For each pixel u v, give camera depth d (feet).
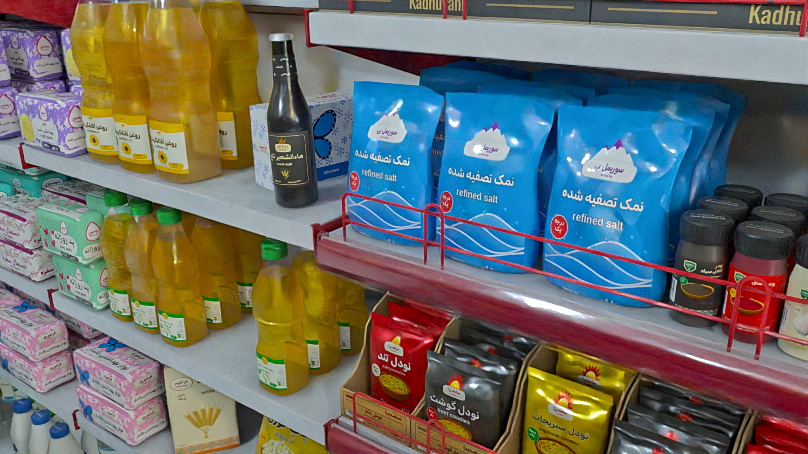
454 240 2.718
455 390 2.941
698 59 1.921
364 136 2.916
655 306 2.391
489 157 2.588
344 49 2.910
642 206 2.279
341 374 3.799
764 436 2.536
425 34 2.419
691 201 2.602
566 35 2.123
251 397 3.681
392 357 3.299
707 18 1.930
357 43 2.605
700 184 2.586
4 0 4.199
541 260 2.757
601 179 2.347
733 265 2.135
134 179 3.759
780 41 1.793
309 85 4.459
